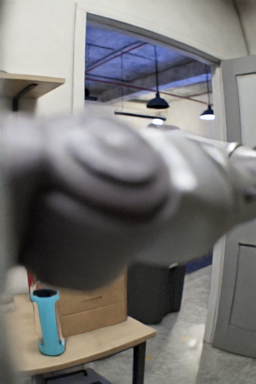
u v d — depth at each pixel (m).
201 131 8.482
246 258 1.730
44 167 0.141
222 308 1.849
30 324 0.840
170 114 9.440
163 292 2.361
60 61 1.144
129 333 0.809
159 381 1.528
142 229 0.156
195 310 2.590
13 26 1.004
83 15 1.173
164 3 1.481
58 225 0.151
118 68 6.109
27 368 0.587
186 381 1.484
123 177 0.154
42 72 1.103
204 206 0.195
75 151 0.154
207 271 3.664
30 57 1.066
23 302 1.005
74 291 0.194
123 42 4.662
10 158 0.130
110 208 0.148
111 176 0.153
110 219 0.149
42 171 0.141
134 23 1.342
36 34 1.069
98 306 0.834
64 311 0.774
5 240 0.126
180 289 2.550
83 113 0.179
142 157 0.172
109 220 0.149
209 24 1.733
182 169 0.202
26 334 0.772
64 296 0.773
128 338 0.779
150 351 1.939
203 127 8.411
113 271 0.186
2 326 0.063
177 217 0.198
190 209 0.193
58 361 0.643
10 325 0.068
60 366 0.634
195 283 3.286
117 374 1.644
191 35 1.614
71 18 1.154
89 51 5.056
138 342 0.781
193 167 0.208
